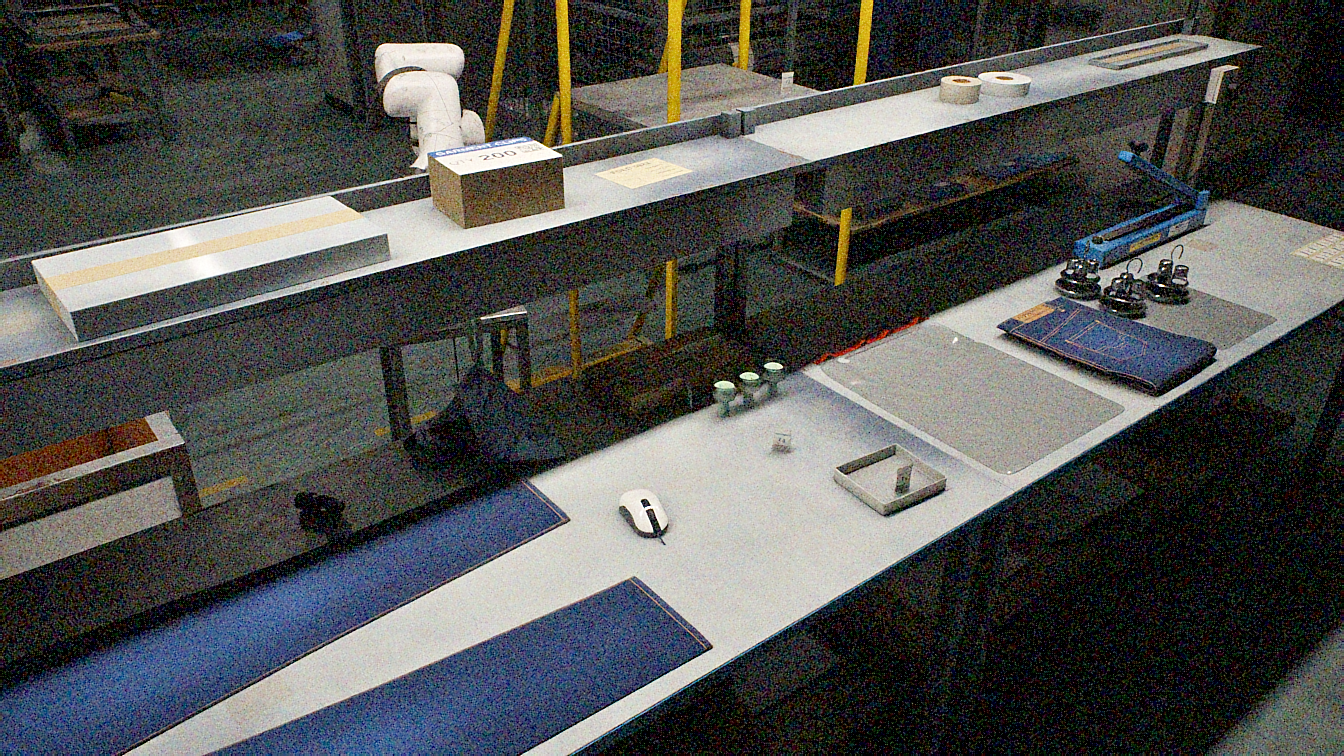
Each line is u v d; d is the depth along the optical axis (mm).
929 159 2165
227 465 3226
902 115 2232
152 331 1306
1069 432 1957
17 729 1303
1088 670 2508
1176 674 2501
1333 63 7514
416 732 1307
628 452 1880
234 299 1376
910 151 2115
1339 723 2373
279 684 1381
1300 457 3341
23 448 1265
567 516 1702
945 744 2187
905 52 5046
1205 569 2845
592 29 7431
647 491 1716
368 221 1521
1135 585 2783
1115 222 2944
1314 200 5522
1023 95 2390
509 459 1814
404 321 1529
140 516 1807
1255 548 2928
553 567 1597
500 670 1401
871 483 1799
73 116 5889
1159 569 2843
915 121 2191
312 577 1562
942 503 1755
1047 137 2413
